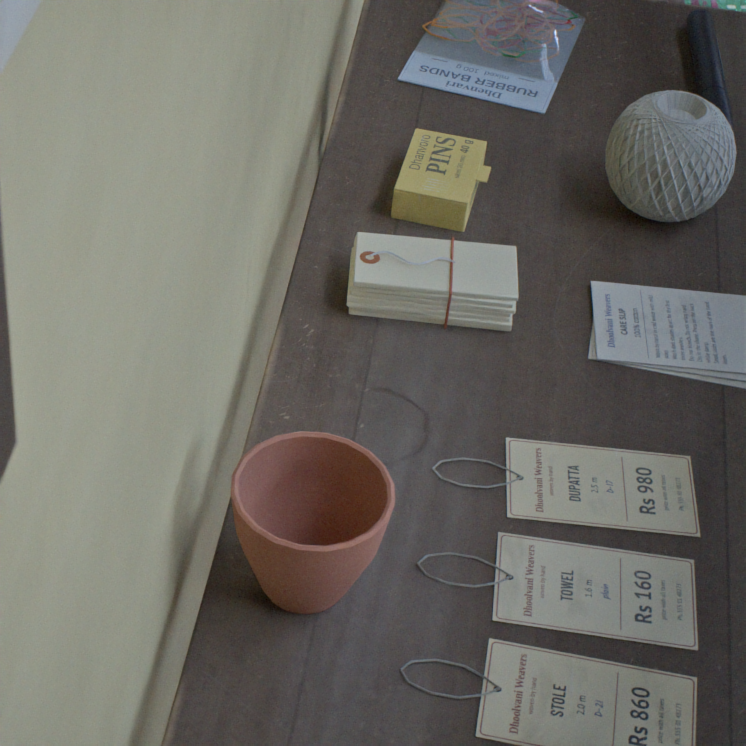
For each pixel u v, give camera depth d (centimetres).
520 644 66.4
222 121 62.2
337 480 68.4
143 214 49.5
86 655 51.9
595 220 87.4
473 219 87.6
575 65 98.9
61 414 42.8
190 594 75.6
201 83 56.1
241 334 78.8
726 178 84.6
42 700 46.2
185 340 61.7
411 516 71.9
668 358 78.7
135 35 44.3
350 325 81.4
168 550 66.2
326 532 69.5
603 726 63.3
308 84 91.6
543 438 75.3
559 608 67.7
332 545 63.0
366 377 78.6
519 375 78.5
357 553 63.8
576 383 78.0
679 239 86.0
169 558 66.8
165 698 72.8
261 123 73.8
